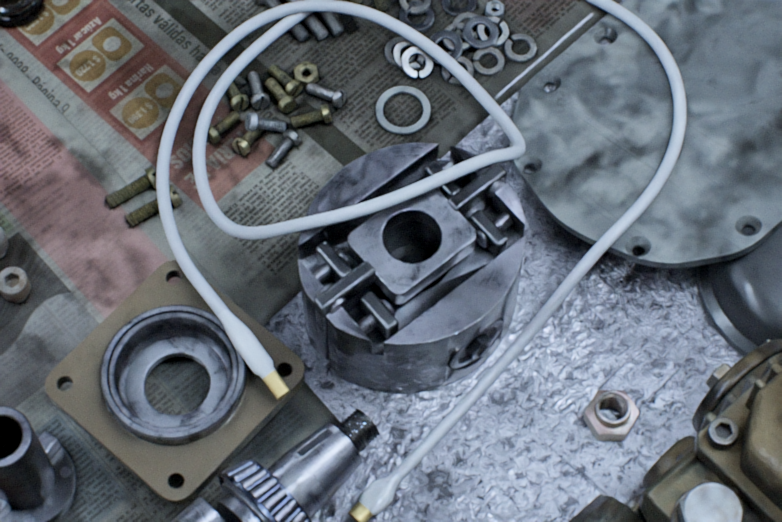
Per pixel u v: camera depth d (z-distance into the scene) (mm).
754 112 798
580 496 750
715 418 609
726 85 809
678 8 838
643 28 828
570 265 794
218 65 837
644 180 787
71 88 834
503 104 828
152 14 850
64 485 750
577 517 641
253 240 800
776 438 579
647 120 805
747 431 593
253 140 817
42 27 848
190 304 767
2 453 740
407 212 743
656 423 762
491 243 745
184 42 843
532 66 836
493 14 842
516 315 784
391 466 756
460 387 771
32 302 789
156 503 750
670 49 826
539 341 779
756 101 801
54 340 781
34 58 841
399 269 730
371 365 745
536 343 779
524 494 750
